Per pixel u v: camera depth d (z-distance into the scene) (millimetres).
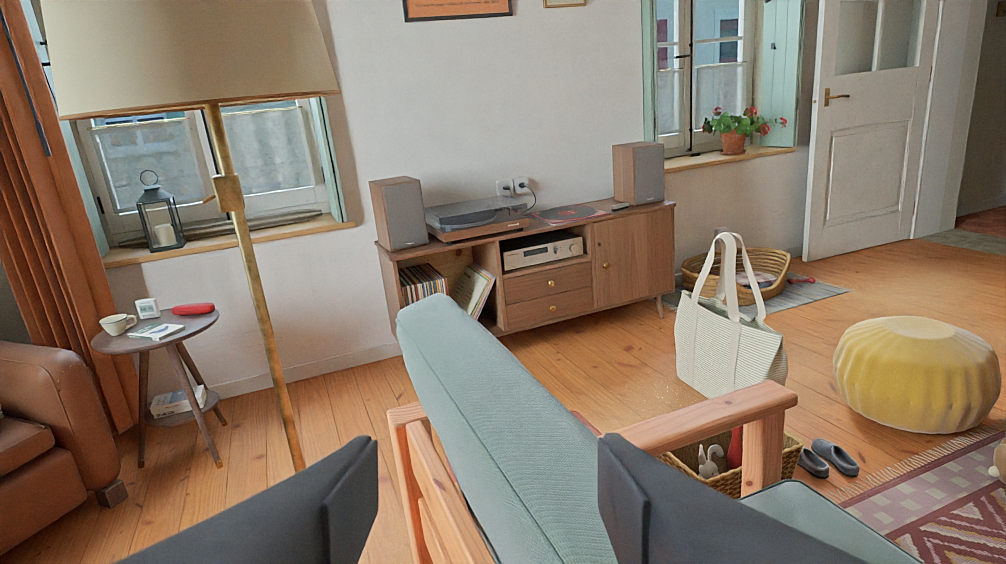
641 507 83
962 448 1939
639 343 2945
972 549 1547
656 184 3004
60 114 804
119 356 2464
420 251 2566
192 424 2606
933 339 1962
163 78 736
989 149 4478
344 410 2592
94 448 1999
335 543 85
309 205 3060
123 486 2117
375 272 2941
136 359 2636
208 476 2215
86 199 2494
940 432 1955
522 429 485
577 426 471
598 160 3247
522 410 509
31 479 1845
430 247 2617
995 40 4188
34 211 2222
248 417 2617
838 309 3100
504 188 3026
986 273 3374
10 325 2425
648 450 1106
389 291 2783
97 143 2603
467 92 2879
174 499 2100
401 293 2584
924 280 3366
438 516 774
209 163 2810
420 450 838
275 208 2986
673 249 3080
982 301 3019
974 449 1924
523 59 2940
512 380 557
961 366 1876
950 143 3996
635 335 3040
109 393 2428
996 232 4069
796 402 1229
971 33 3795
